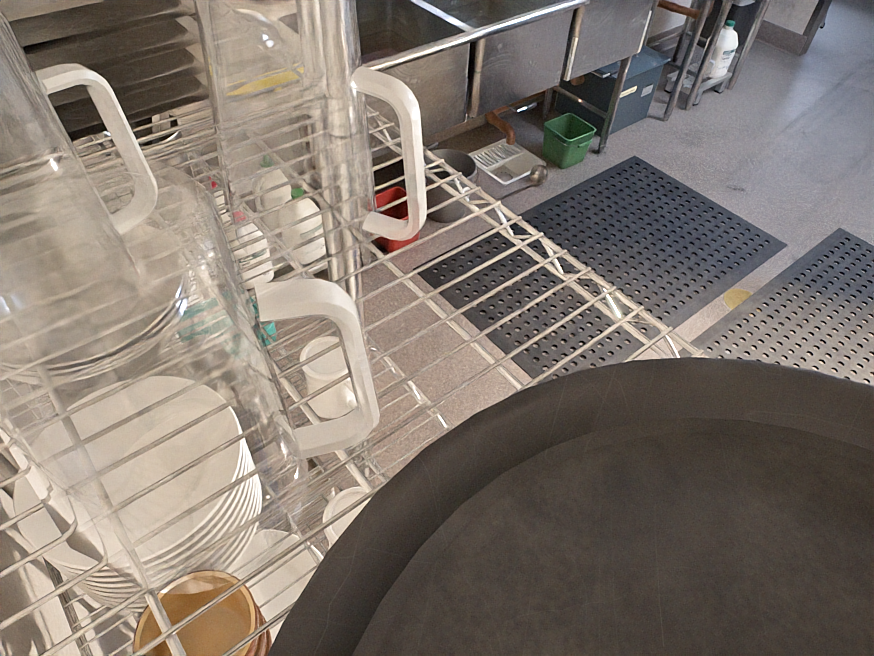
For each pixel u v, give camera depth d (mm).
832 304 2574
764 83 3891
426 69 2110
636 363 261
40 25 581
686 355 2355
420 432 2092
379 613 206
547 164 3206
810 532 231
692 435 257
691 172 3197
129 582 619
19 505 619
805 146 3411
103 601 666
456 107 2318
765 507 237
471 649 200
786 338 2447
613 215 2915
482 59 2252
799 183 3170
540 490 238
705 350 2376
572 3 2309
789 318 2513
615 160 3243
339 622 195
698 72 3453
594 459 248
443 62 2140
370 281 2568
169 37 638
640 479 243
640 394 258
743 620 209
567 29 2448
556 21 2378
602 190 3046
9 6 540
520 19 2190
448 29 2239
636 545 225
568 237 2795
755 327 2480
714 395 261
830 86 3900
